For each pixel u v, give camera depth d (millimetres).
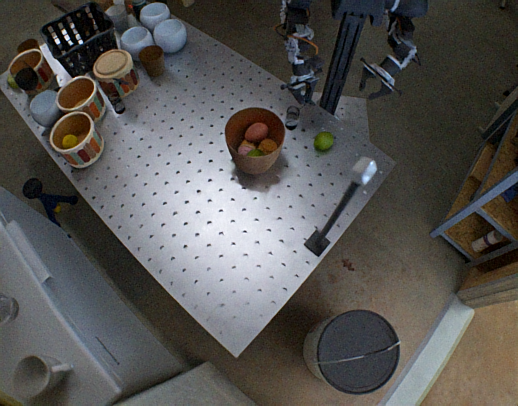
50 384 606
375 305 1599
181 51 1307
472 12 2724
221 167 1084
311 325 1556
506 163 1428
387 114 2100
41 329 728
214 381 1119
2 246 813
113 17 1280
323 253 975
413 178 1907
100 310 1101
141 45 1198
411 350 1502
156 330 1522
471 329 1539
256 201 1038
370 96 1000
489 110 2178
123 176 1061
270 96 1212
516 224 1293
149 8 1322
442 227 1628
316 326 1450
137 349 1087
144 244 970
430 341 1511
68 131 1056
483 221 1673
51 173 1857
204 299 911
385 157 1119
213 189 1051
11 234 848
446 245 1736
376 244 1733
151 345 1291
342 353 1144
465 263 1693
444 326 1541
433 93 2207
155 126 1146
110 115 1165
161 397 583
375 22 866
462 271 1674
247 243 982
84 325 850
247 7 2531
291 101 1205
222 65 1274
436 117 2113
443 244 1739
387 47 2387
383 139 2014
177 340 1507
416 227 1778
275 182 1066
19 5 2608
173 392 666
